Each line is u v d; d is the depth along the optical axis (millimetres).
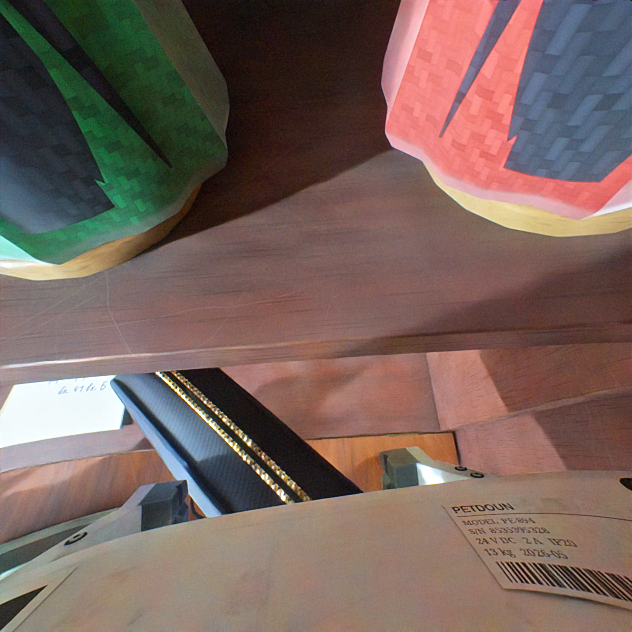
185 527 76
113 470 506
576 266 93
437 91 83
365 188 108
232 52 139
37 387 554
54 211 81
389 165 111
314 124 121
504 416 311
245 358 99
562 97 69
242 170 115
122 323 95
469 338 92
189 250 104
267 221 106
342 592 55
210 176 104
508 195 89
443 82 81
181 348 91
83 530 99
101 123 74
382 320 90
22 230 82
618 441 212
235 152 118
